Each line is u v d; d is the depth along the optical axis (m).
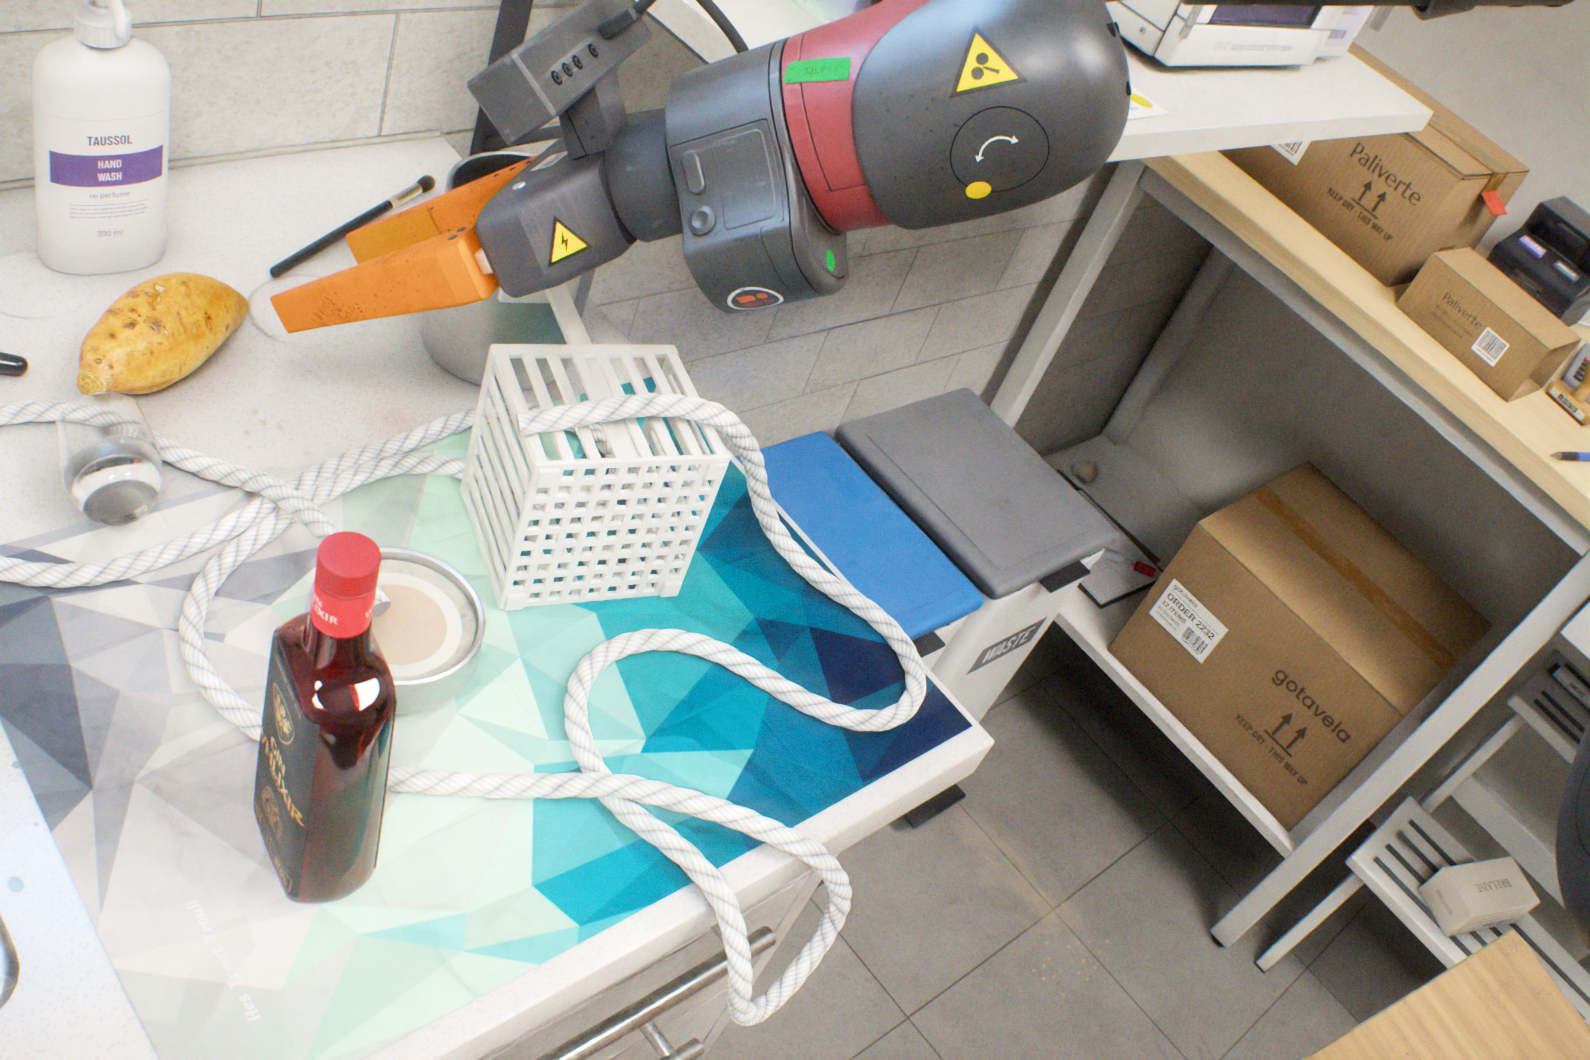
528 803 0.569
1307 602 1.636
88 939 0.458
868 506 1.453
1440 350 1.397
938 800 1.786
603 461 0.594
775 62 0.501
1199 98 0.942
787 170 0.499
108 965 0.454
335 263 0.790
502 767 0.577
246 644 0.575
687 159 0.509
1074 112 0.471
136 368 0.630
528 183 0.539
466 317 0.724
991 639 1.545
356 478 0.657
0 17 0.668
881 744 0.662
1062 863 1.837
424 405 0.727
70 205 0.673
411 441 0.688
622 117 0.553
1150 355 2.138
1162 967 1.760
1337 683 1.595
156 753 0.521
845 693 0.679
